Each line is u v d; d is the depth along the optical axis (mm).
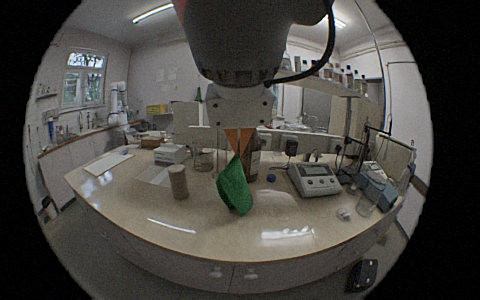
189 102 764
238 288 336
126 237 263
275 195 391
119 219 223
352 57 1304
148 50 2091
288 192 402
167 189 400
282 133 607
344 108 739
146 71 2254
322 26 1164
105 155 600
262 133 600
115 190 331
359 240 200
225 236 244
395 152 271
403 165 184
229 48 79
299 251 182
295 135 602
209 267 241
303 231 235
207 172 539
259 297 385
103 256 388
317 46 1762
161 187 406
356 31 708
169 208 315
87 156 1112
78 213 615
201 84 2286
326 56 63
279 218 292
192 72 2225
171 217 283
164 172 510
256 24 61
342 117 777
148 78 2303
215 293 433
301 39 1778
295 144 534
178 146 637
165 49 2086
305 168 444
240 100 148
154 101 2450
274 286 324
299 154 775
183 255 194
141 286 327
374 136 601
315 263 229
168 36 1979
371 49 662
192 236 236
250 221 290
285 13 53
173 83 2313
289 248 196
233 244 222
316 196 360
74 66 682
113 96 1414
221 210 329
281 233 242
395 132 647
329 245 169
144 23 1285
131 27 1232
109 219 208
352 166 554
